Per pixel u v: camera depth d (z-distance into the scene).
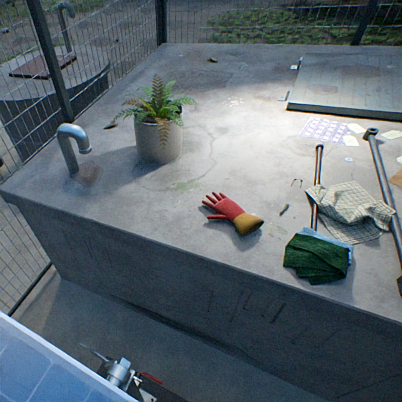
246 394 1.532
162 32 2.581
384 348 0.933
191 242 1.060
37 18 1.393
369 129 1.272
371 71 1.598
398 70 1.563
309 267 0.895
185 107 1.730
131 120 1.721
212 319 1.419
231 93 1.762
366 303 0.826
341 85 1.545
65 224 1.440
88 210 1.255
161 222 1.147
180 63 2.188
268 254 0.979
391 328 0.808
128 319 1.905
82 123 1.785
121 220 1.186
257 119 1.532
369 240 0.958
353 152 1.253
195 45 2.395
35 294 2.140
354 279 0.877
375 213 0.996
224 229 1.077
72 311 2.004
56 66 1.581
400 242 0.901
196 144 1.462
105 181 1.371
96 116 1.819
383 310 0.806
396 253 0.913
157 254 1.151
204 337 1.653
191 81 1.954
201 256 1.016
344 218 0.990
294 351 1.248
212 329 1.510
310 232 0.985
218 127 1.536
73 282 2.133
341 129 1.369
